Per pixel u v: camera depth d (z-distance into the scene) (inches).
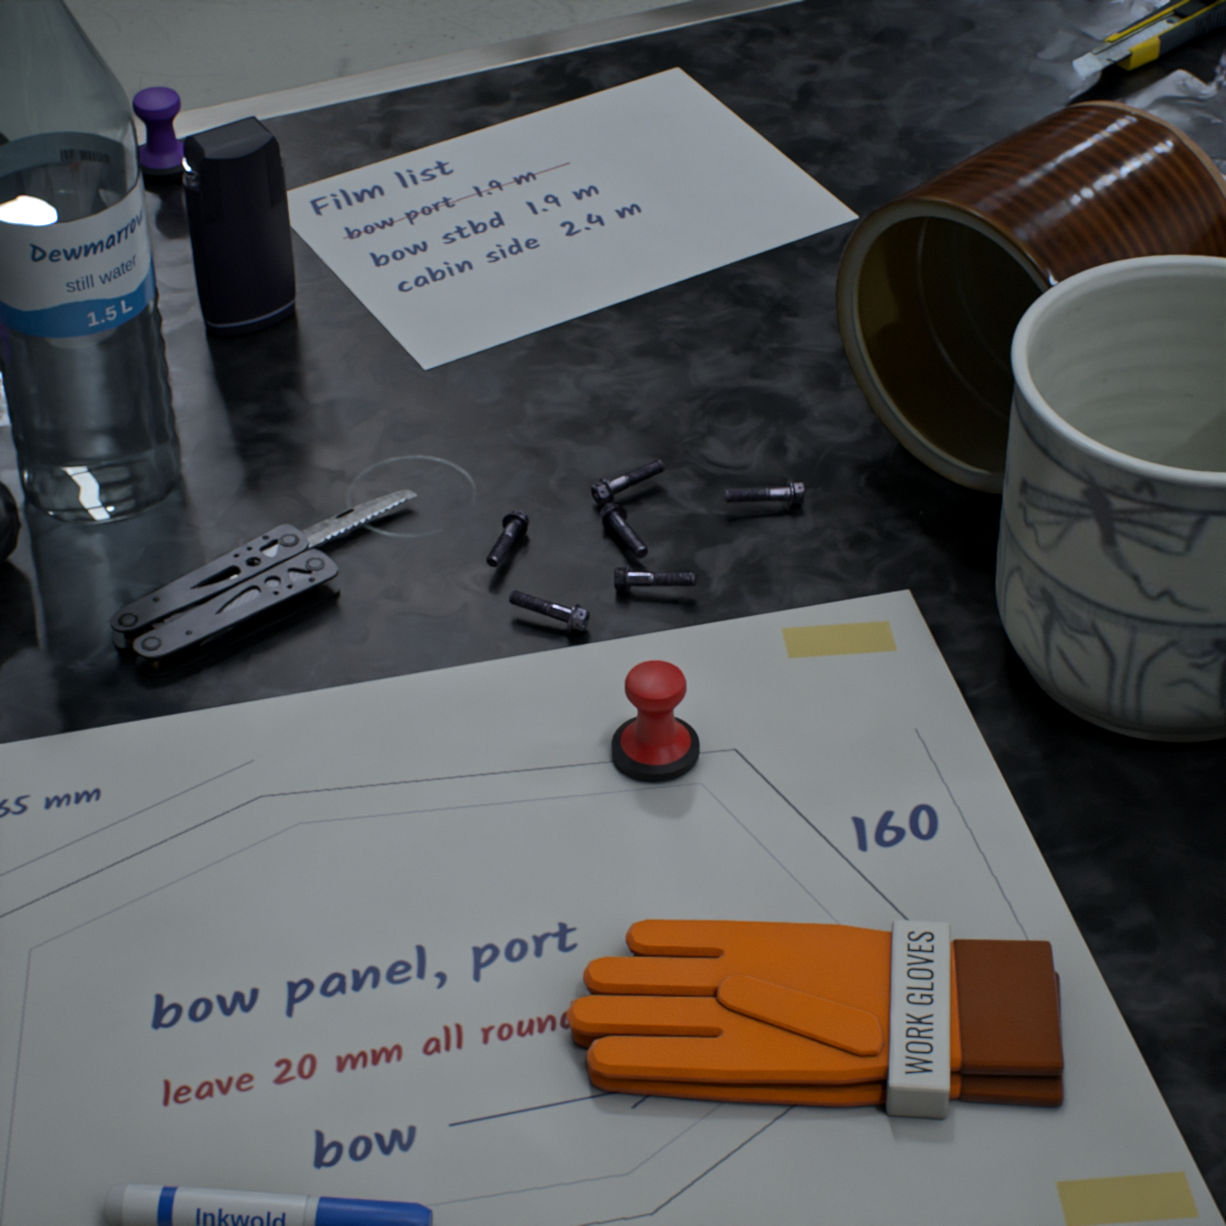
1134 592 52.56
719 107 73.08
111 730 55.71
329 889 52.47
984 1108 48.50
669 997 49.52
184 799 54.26
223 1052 49.57
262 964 51.10
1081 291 55.04
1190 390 57.30
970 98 73.35
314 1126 48.34
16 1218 46.96
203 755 55.16
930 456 61.69
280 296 65.65
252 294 65.10
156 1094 48.89
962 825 53.56
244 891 52.45
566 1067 49.26
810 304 66.53
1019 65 74.57
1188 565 51.81
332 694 56.43
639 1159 47.76
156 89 70.18
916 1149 47.86
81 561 59.76
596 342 65.47
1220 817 53.83
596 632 57.93
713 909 52.01
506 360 64.97
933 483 61.47
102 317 57.23
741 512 60.79
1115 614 53.07
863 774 54.61
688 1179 47.44
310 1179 47.50
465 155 71.47
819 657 57.13
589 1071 48.91
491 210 69.58
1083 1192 47.17
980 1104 48.57
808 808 53.93
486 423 63.21
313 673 57.08
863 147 71.63
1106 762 54.97
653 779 54.36
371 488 61.51
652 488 61.43
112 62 138.39
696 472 61.83
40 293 56.58
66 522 60.73
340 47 139.28
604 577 59.22
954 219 57.86
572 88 73.89
